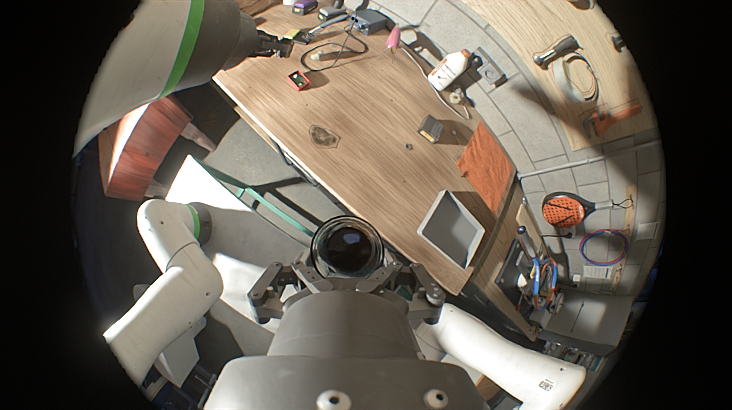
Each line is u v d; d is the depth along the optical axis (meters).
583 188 0.455
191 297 0.209
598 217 0.417
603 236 0.408
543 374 0.097
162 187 0.743
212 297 0.268
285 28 0.497
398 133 0.569
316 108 0.506
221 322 1.003
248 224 0.498
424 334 0.406
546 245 0.907
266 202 1.064
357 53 0.565
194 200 0.444
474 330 0.312
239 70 0.442
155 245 0.205
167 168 0.980
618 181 0.237
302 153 0.485
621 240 0.263
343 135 0.520
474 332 0.306
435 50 0.589
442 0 0.366
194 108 1.087
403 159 0.564
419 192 0.568
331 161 0.504
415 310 0.107
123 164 0.298
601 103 0.182
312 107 0.503
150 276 0.781
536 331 0.857
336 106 0.523
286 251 0.523
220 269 0.451
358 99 0.545
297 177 1.329
